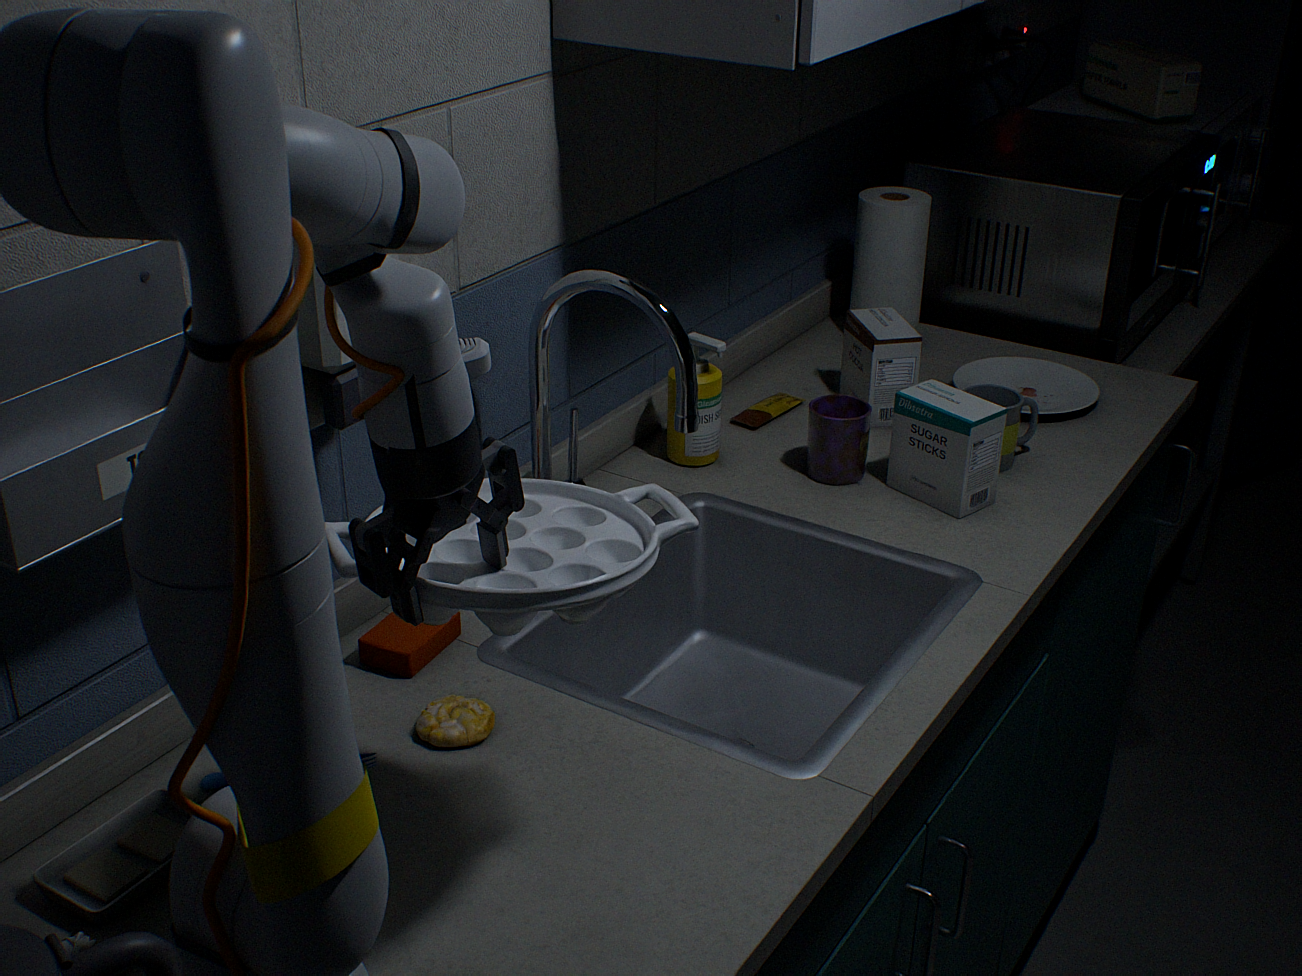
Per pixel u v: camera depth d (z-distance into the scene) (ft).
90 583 4.173
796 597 5.963
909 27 5.420
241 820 2.551
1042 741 6.542
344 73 4.497
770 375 7.238
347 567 3.562
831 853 4.178
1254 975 7.790
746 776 4.462
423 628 4.992
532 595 3.561
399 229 2.805
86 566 4.145
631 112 5.908
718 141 6.569
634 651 5.878
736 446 6.517
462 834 4.214
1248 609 11.056
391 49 4.644
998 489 6.174
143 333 4.084
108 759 4.324
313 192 2.461
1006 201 7.608
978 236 7.765
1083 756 7.528
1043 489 6.178
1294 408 12.523
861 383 6.711
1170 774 9.289
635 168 6.042
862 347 6.654
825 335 7.726
